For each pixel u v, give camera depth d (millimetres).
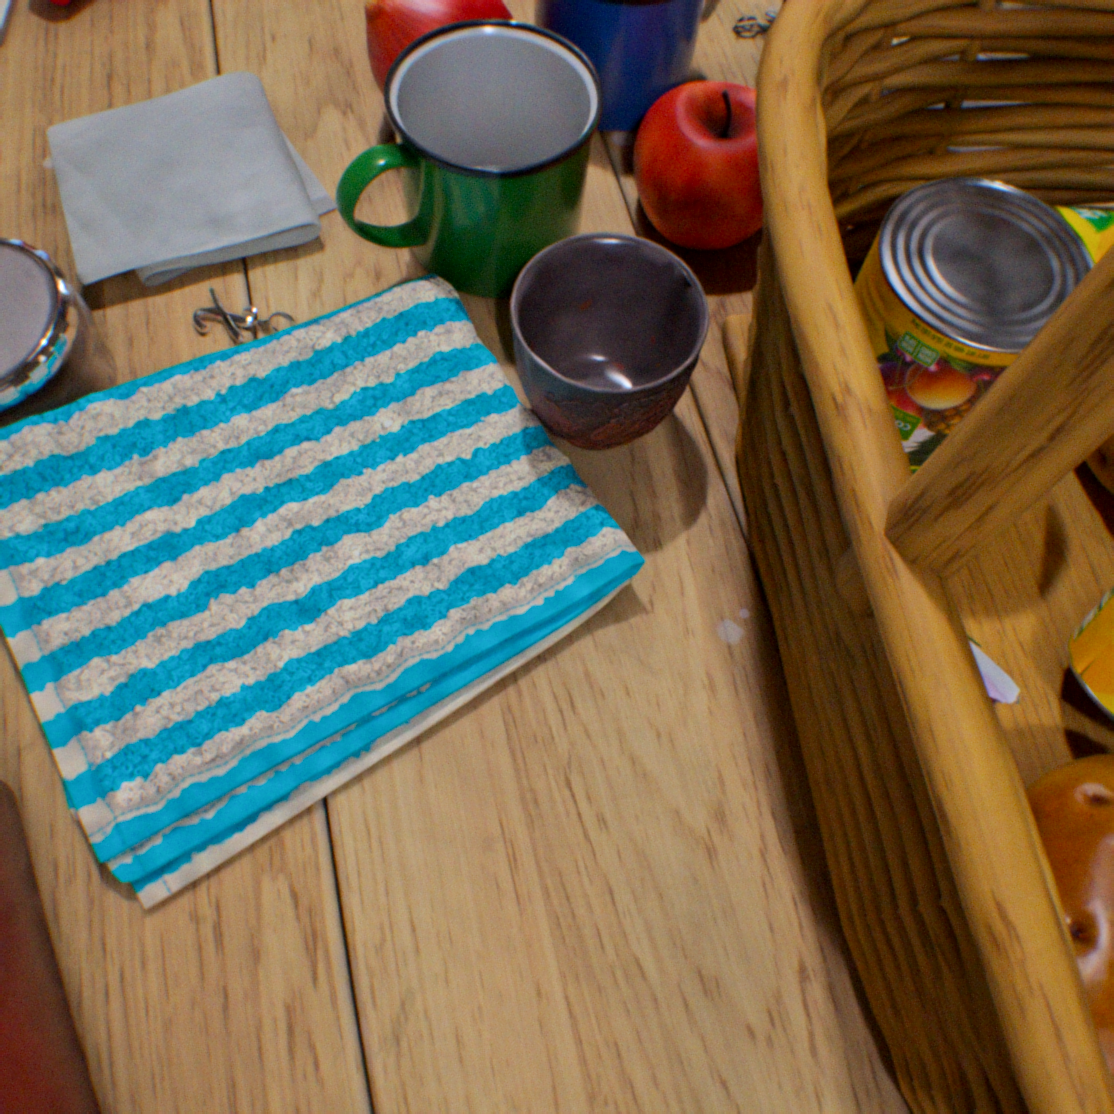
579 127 446
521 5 556
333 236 477
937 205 355
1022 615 400
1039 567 410
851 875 334
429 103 450
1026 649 394
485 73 450
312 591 382
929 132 390
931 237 348
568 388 369
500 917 352
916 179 409
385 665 371
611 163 515
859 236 426
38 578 374
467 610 382
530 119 469
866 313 357
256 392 415
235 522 393
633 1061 335
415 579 387
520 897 355
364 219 483
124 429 396
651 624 402
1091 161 417
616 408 375
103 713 358
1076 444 181
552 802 369
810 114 292
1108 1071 187
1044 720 382
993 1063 228
